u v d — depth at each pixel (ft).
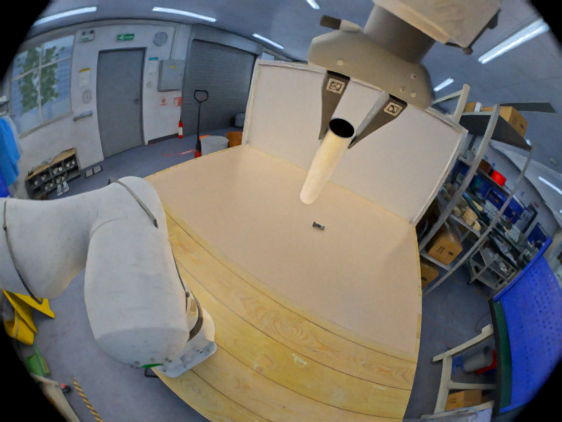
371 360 1.128
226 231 2.116
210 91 11.761
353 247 2.398
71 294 1.770
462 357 2.369
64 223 0.252
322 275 1.913
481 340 1.692
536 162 3.649
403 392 0.782
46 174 3.085
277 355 1.114
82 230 0.327
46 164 2.823
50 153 3.053
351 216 3.026
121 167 6.792
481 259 7.097
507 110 1.616
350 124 0.722
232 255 1.859
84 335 1.315
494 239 4.735
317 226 2.554
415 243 2.798
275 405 0.734
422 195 3.039
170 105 9.615
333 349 1.221
